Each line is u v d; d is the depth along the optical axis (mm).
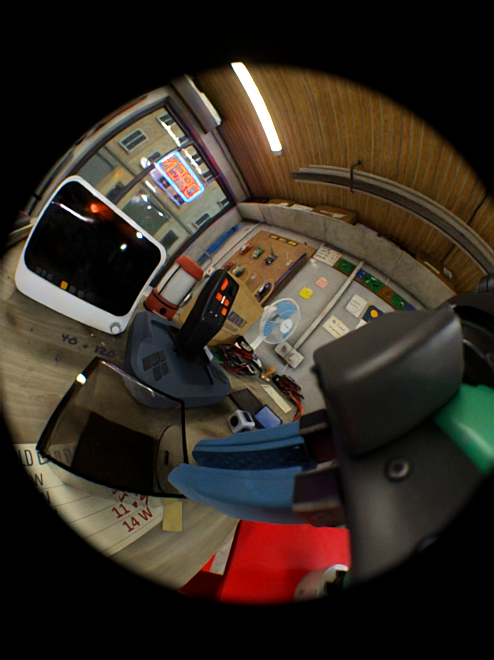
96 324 123
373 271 797
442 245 315
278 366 873
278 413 419
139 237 121
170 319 364
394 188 286
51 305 53
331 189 670
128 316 163
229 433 201
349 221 682
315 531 109
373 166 297
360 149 243
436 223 229
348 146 269
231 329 518
